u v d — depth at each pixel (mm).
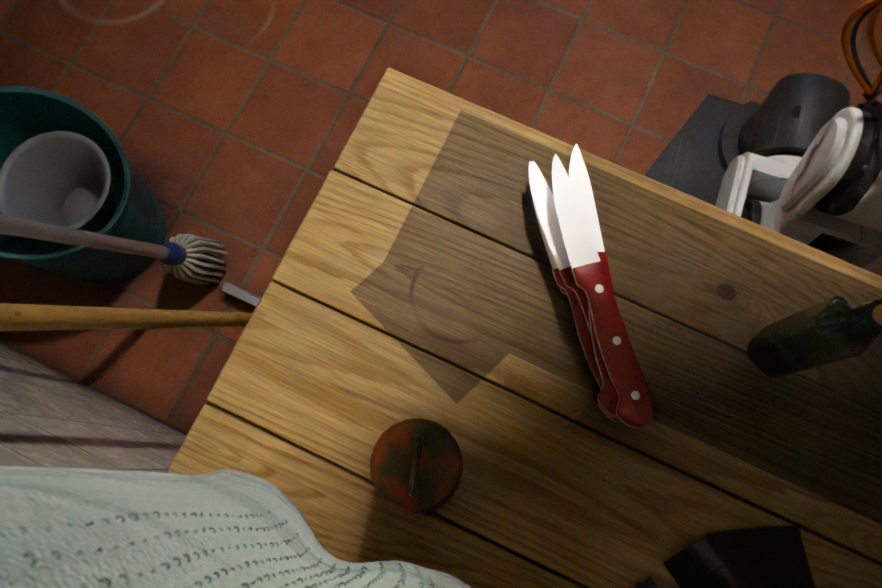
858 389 569
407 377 568
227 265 1481
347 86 1586
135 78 1586
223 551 205
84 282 1469
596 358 535
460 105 628
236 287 1424
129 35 1613
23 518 135
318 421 559
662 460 555
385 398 564
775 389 568
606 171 614
